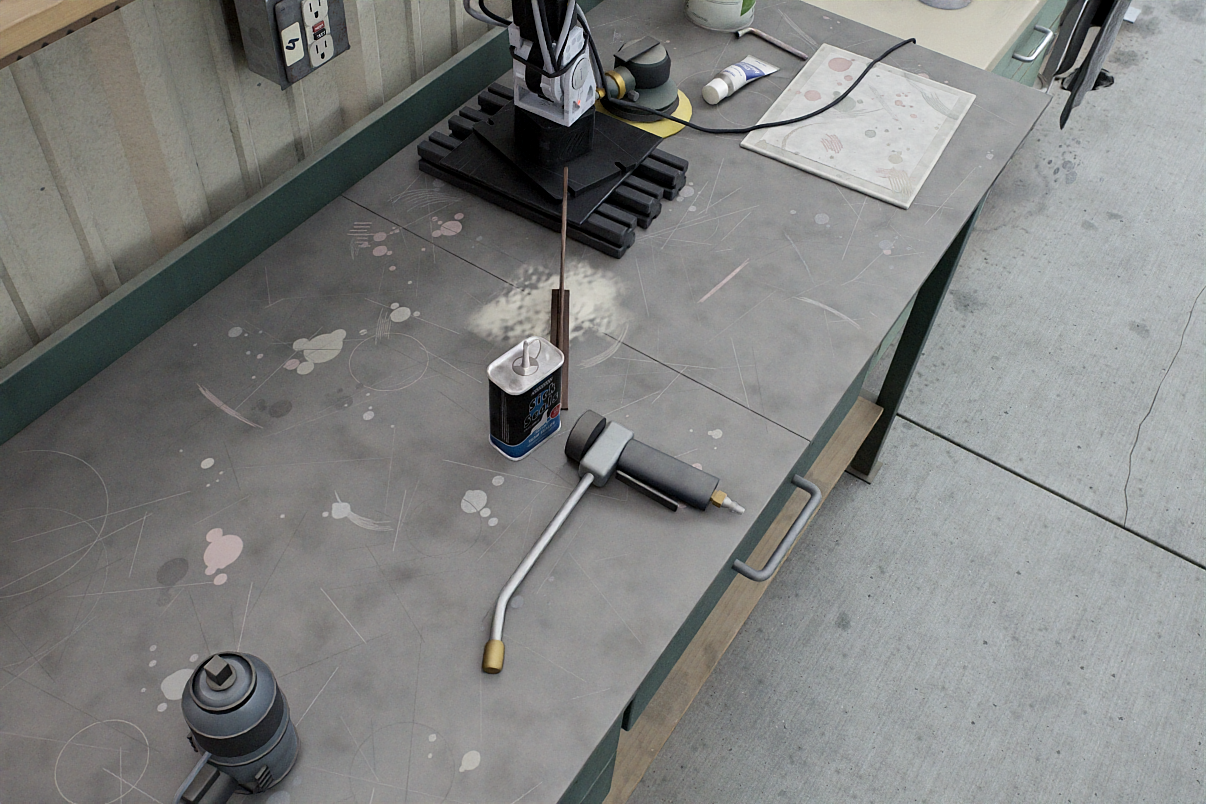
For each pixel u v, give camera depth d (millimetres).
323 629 987
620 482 1112
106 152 1120
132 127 1121
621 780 1604
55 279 1140
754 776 1842
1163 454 2352
